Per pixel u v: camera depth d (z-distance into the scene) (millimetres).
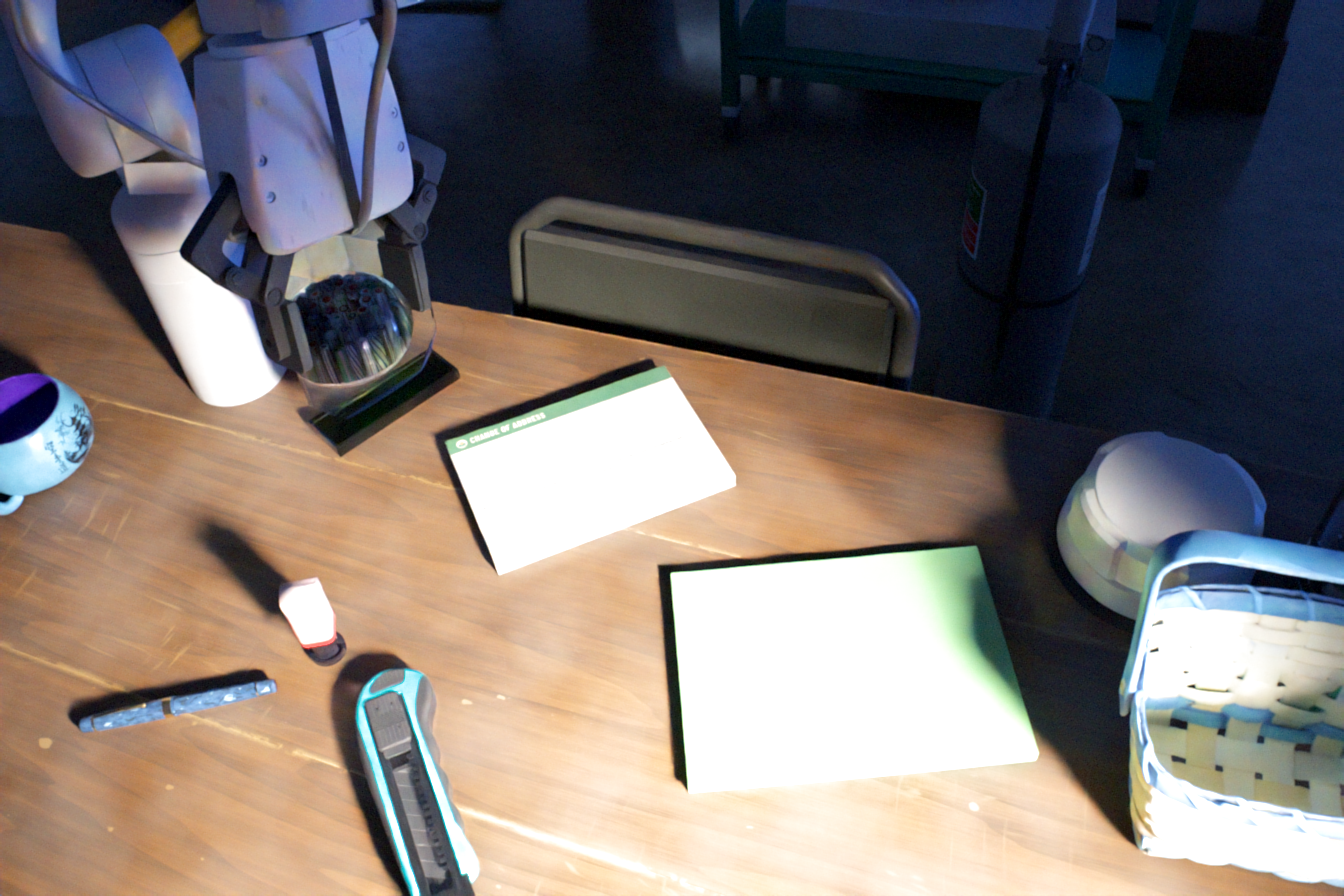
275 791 753
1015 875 678
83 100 766
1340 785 696
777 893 683
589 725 771
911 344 1010
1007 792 715
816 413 951
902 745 732
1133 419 1960
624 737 763
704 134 2657
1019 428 923
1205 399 1979
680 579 835
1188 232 2294
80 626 857
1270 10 2407
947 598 806
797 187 2488
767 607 813
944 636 785
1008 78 2330
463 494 920
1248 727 714
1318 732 700
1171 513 771
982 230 1647
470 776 752
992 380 1815
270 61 518
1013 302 1654
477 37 3072
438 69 2968
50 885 716
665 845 710
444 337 1051
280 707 797
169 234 873
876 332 1005
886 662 775
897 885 681
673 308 1075
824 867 692
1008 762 726
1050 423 924
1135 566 758
